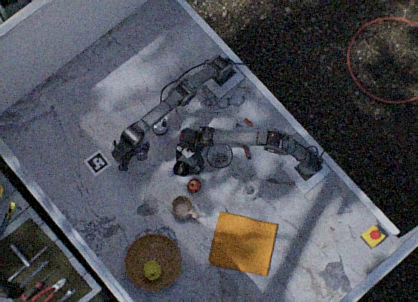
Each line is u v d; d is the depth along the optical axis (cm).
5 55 315.7
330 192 345.7
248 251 337.5
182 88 327.5
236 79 358.4
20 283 357.4
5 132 352.2
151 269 326.7
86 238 339.9
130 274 330.6
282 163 349.1
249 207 343.8
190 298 333.4
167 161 349.1
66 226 277.1
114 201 344.2
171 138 351.9
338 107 449.1
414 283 422.7
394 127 445.7
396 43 459.4
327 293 334.2
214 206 343.8
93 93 357.3
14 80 338.3
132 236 340.2
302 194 345.4
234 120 354.2
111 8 349.1
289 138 315.7
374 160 440.5
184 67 360.8
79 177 347.0
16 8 398.7
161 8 368.5
